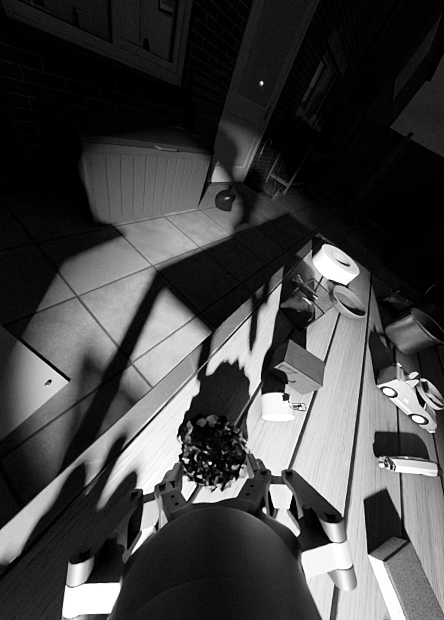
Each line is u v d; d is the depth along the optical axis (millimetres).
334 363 398
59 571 140
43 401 700
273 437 263
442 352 616
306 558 81
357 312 550
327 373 374
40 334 842
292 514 120
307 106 3342
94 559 81
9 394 675
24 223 1178
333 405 332
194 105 1810
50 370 767
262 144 3063
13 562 136
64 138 1055
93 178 1141
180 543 58
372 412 353
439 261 2999
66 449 653
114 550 89
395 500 266
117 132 1130
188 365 284
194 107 1756
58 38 999
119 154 1155
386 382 382
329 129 4300
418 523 257
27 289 940
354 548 215
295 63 2352
